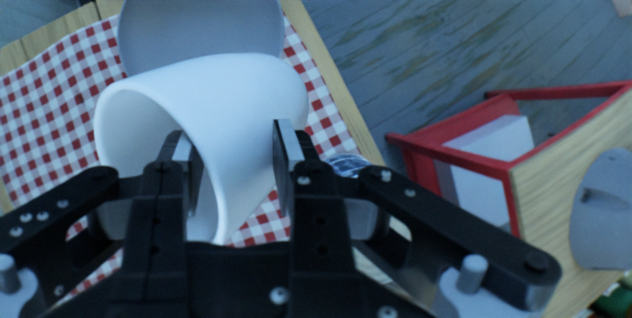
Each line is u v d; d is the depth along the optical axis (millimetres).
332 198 72
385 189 81
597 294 337
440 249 60
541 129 976
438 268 60
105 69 375
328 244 57
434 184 837
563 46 1046
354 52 1098
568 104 987
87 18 393
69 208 72
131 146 171
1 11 581
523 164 435
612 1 1069
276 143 124
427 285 62
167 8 375
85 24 391
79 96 368
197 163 115
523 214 410
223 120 124
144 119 178
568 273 365
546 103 998
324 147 341
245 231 322
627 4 993
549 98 724
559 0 1093
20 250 58
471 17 1102
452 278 54
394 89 1058
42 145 354
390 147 1010
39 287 56
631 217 288
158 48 363
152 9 367
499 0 1111
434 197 74
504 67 1047
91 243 83
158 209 69
